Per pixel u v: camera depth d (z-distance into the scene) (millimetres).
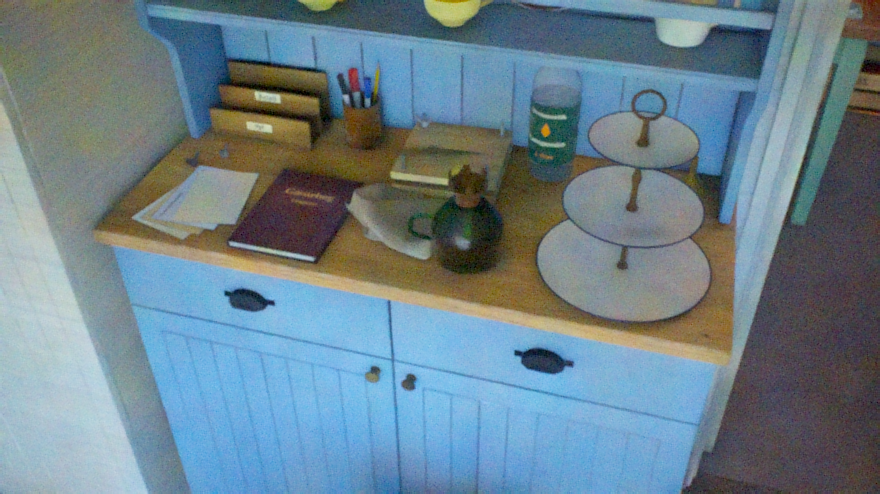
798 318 2461
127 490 1760
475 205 1230
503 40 1240
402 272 1276
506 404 1364
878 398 2223
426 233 1347
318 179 1447
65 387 1581
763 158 1434
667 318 1178
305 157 1528
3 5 1143
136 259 1406
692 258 1292
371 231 1339
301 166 1505
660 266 1280
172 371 1573
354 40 1282
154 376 1600
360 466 1588
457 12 1241
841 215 2853
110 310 1501
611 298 1224
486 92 1506
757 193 1475
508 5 1351
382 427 1495
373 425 1499
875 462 2063
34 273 1392
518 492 1498
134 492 1755
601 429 1336
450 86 1519
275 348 1445
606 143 1146
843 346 2372
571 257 1298
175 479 1841
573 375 1280
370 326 1342
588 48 1218
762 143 1429
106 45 1365
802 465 2057
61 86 1280
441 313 1279
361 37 1275
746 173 1471
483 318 1234
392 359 1381
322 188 1426
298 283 1329
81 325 1444
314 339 1401
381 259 1300
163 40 1429
